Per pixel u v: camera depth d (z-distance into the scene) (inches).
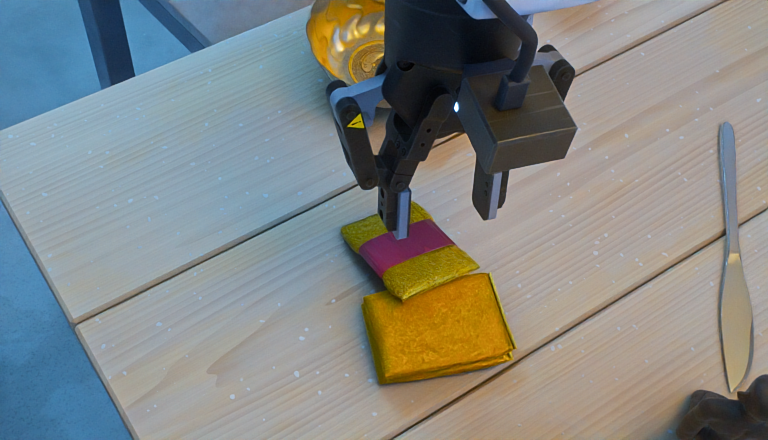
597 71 30.39
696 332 25.45
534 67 17.82
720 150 28.79
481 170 22.28
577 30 31.33
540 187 27.73
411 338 23.59
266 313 24.88
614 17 31.77
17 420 53.35
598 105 29.61
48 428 53.21
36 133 27.55
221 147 27.73
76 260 25.36
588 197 27.65
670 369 24.80
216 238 26.03
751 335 25.40
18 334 56.17
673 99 29.95
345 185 27.32
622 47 31.06
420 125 19.84
